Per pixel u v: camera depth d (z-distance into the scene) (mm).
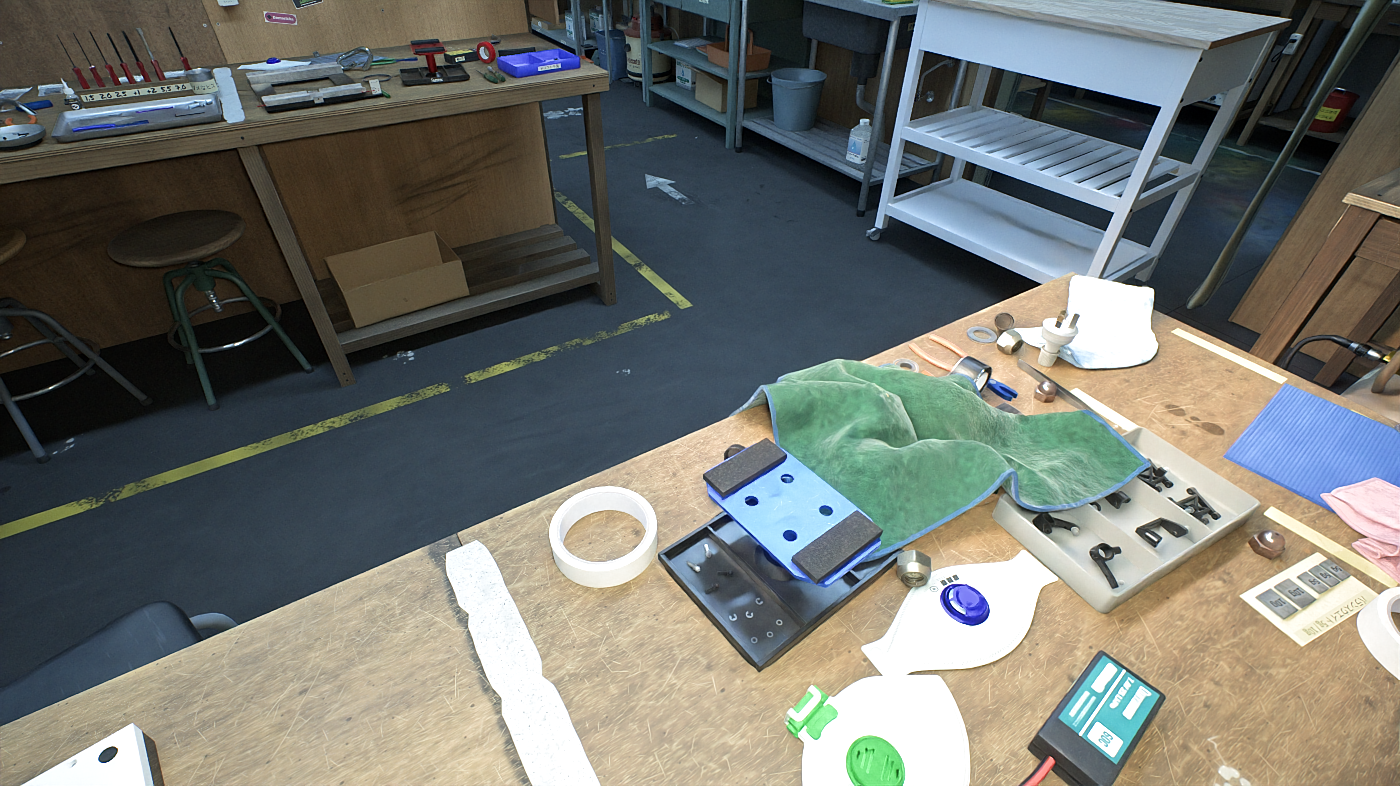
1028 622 521
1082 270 2205
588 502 596
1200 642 514
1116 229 1936
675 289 2403
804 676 489
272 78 1691
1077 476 613
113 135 1382
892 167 2498
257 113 1517
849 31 2655
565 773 435
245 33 1847
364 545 1501
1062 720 441
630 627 518
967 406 650
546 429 1810
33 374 1973
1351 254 1152
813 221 2865
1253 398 749
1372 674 495
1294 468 657
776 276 2485
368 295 1971
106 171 1849
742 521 505
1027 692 481
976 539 589
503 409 1873
